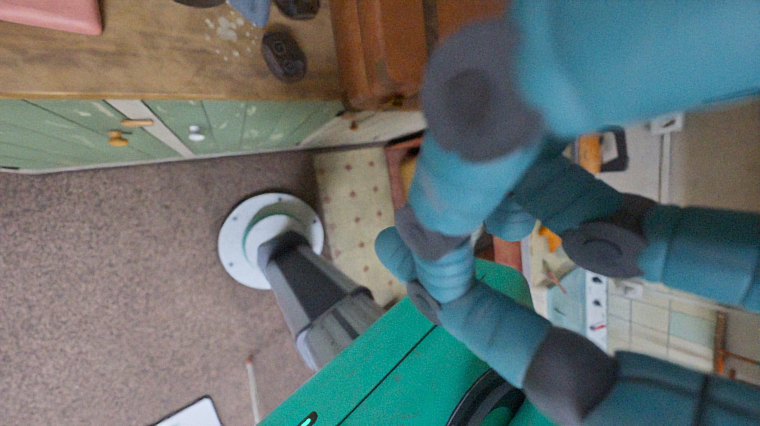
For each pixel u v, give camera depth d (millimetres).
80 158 695
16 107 335
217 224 1073
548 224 68
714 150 792
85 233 865
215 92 356
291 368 1288
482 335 57
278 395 1260
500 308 58
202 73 346
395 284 1623
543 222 70
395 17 335
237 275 1086
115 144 495
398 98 397
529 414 176
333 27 432
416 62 359
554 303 919
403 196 1568
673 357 977
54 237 828
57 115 383
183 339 1034
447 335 161
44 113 367
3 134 425
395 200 1540
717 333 865
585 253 63
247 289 1153
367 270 1499
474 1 418
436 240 52
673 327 958
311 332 528
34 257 807
